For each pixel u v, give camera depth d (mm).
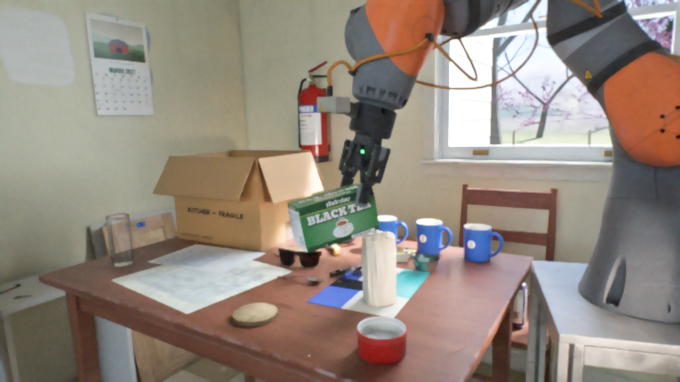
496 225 1955
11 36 1616
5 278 1648
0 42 1588
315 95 2193
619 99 779
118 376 1838
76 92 1823
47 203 1755
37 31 1687
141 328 1097
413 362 734
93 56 1867
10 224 1651
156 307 992
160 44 2140
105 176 1949
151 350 1983
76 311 1251
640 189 846
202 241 1540
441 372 702
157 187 1501
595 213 1738
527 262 1221
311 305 977
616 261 846
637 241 817
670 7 1541
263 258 1332
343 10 2198
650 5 1570
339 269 1162
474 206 1995
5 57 1604
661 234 794
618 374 1784
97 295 1080
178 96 2247
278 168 1424
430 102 2014
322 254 1354
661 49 770
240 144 2641
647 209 812
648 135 751
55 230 1787
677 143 731
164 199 2215
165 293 1072
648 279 803
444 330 842
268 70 2515
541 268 1087
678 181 833
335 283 1103
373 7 681
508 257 1270
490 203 1793
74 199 1843
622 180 881
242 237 1438
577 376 760
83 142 1859
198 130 2368
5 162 1625
